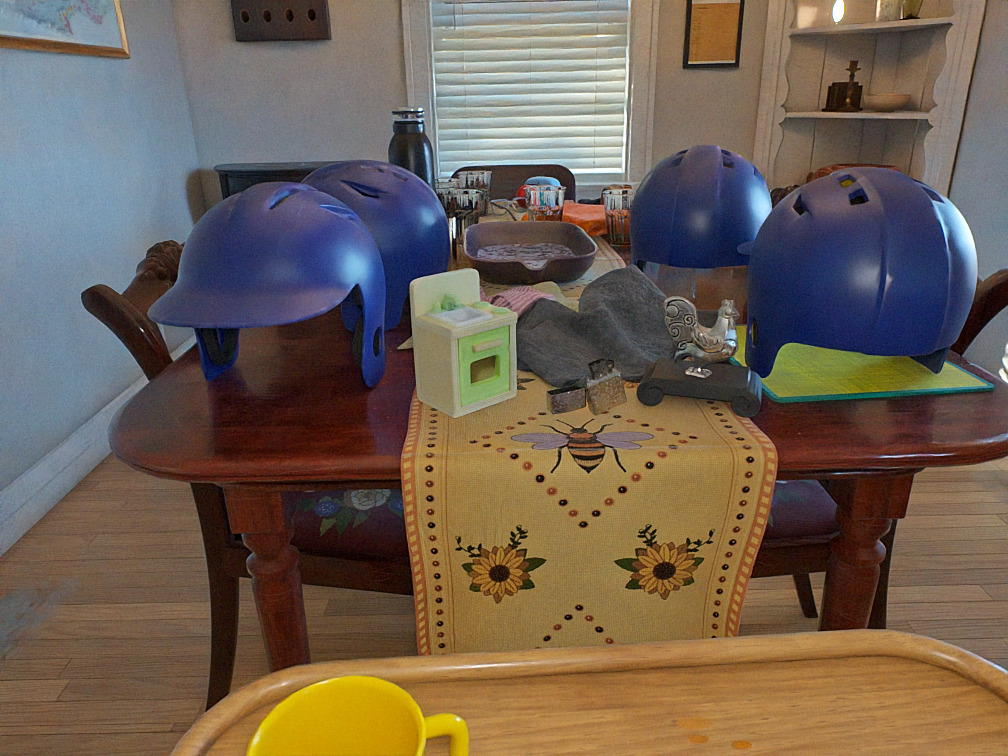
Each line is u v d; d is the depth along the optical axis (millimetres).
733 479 647
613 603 694
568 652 404
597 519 659
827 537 1079
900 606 1576
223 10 2930
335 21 2948
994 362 2425
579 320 869
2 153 1897
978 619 1535
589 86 3074
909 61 2856
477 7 2960
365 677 310
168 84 2875
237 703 377
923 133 2774
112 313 949
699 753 354
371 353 795
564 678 401
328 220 734
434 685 398
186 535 1893
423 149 1133
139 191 2623
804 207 738
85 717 1341
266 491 749
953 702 379
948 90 2557
